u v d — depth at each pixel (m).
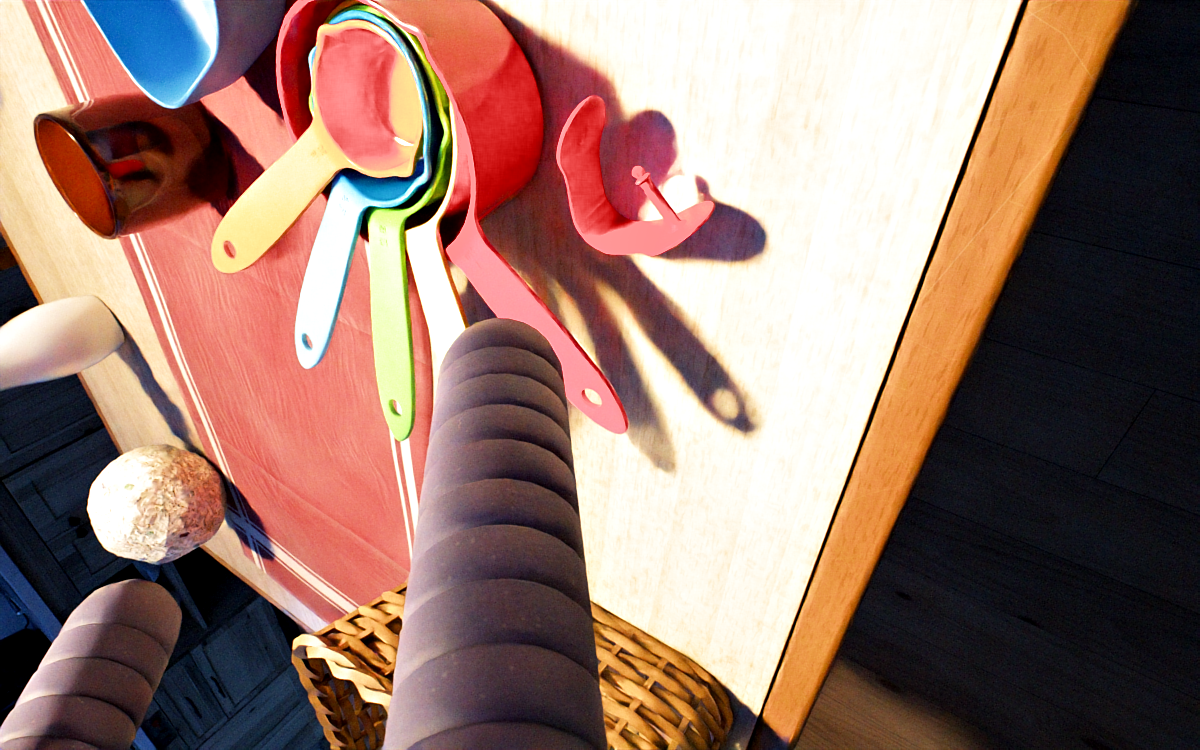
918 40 0.173
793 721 0.347
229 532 0.769
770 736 0.365
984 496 1.051
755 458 0.273
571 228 0.268
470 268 0.242
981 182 0.181
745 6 0.192
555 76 0.238
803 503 0.271
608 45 0.221
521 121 0.233
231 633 3.288
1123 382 0.865
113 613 0.110
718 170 0.221
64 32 0.415
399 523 0.495
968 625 1.189
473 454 0.069
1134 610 1.006
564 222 0.268
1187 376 0.822
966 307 0.199
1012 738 1.261
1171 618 0.981
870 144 0.191
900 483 0.241
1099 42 0.154
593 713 0.051
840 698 1.479
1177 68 0.695
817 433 0.250
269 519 0.662
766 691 0.347
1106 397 0.884
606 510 0.347
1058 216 0.816
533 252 0.286
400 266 0.255
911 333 0.212
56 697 0.098
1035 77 0.164
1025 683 1.182
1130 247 0.791
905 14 0.172
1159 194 0.752
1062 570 1.039
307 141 0.250
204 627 3.169
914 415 0.225
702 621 0.348
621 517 0.343
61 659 0.103
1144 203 0.764
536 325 0.237
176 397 0.639
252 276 0.434
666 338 0.268
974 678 1.241
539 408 0.077
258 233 0.282
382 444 0.448
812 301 0.225
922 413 0.223
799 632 0.311
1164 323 0.809
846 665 1.416
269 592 0.802
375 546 0.543
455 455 0.070
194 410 0.626
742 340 0.248
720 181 0.222
